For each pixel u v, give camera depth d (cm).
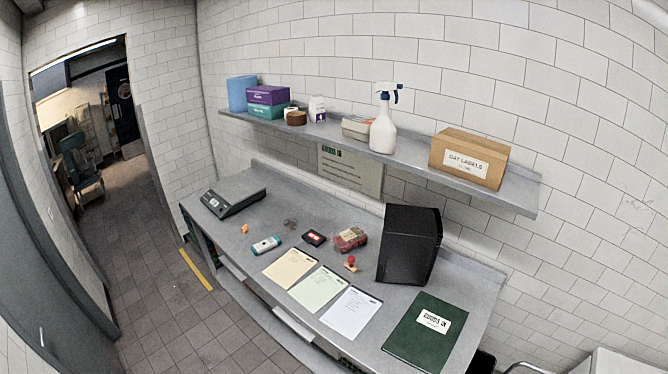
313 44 113.6
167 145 203.2
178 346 150.1
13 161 58.5
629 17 23.5
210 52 178.2
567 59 49.6
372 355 76.0
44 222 89.5
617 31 30.4
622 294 52.2
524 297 90.6
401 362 72.9
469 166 70.8
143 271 209.1
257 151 184.9
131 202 314.7
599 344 61.9
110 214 287.2
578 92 51.4
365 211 135.9
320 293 98.7
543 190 72.7
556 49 50.8
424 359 70.8
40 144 102.2
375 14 87.4
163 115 190.1
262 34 132.4
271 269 109.1
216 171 255.4
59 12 72.5
